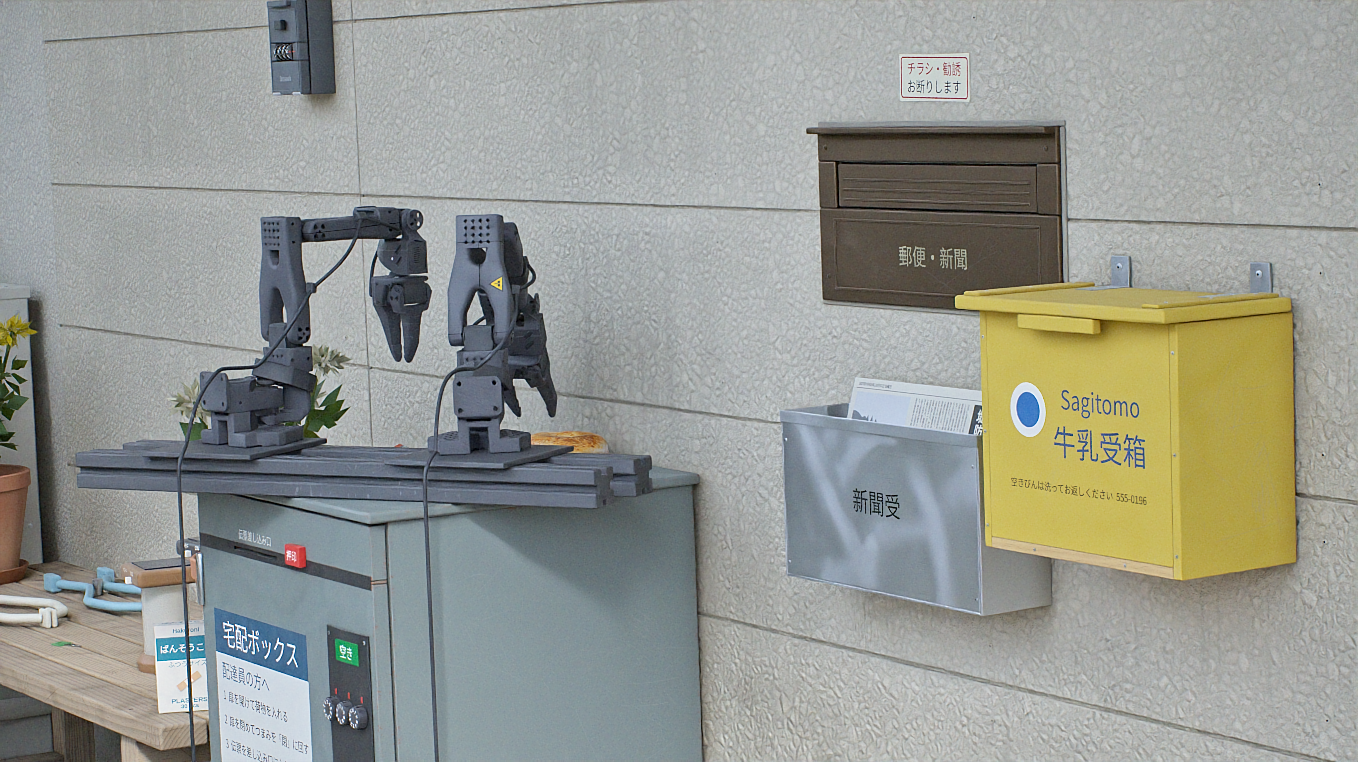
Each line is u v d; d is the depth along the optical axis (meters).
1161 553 2.565
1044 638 2.918
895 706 3.130
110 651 4.152
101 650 4.162
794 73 3.183
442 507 3.214
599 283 3.547
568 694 3.323
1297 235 2.588
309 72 4.119
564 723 3.323
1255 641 2.675
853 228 3.106
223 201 4.398
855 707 3.190
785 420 3.099
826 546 3.060
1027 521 2.710
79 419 4.934
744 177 3.277
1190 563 2.551
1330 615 2.595
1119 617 2.824
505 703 3.281
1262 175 2.617
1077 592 2.871
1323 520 2.592
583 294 3.579
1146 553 2.580
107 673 3.997
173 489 3.384
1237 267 2.653
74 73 4.824
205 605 3.551
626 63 3.456
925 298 3.015
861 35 3.080
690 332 3.393
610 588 3.343
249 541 3.434
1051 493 2.679
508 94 3.685
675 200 3.395
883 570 2.983
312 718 3.335
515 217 3.697
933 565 2.914
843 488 3.027
